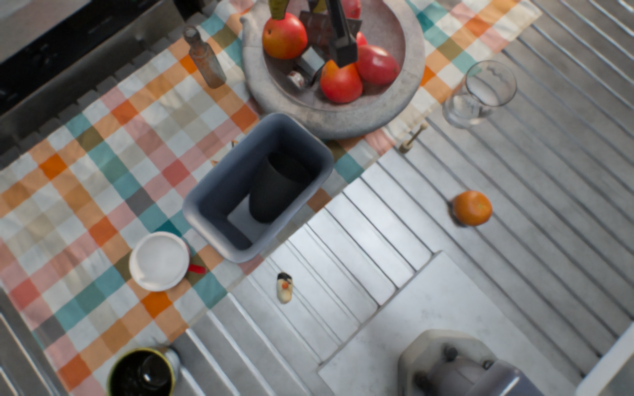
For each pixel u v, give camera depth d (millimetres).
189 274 541
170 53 626
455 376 406
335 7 299
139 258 499
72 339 521
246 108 598
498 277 539
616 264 542
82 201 568
